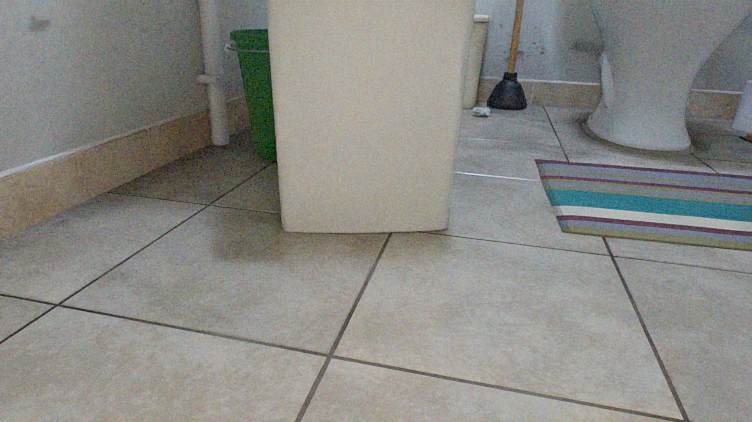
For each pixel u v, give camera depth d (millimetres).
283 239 691
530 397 422
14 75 665
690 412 411
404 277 603
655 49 1129
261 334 490
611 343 494
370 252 662
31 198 701
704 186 949
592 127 1361
